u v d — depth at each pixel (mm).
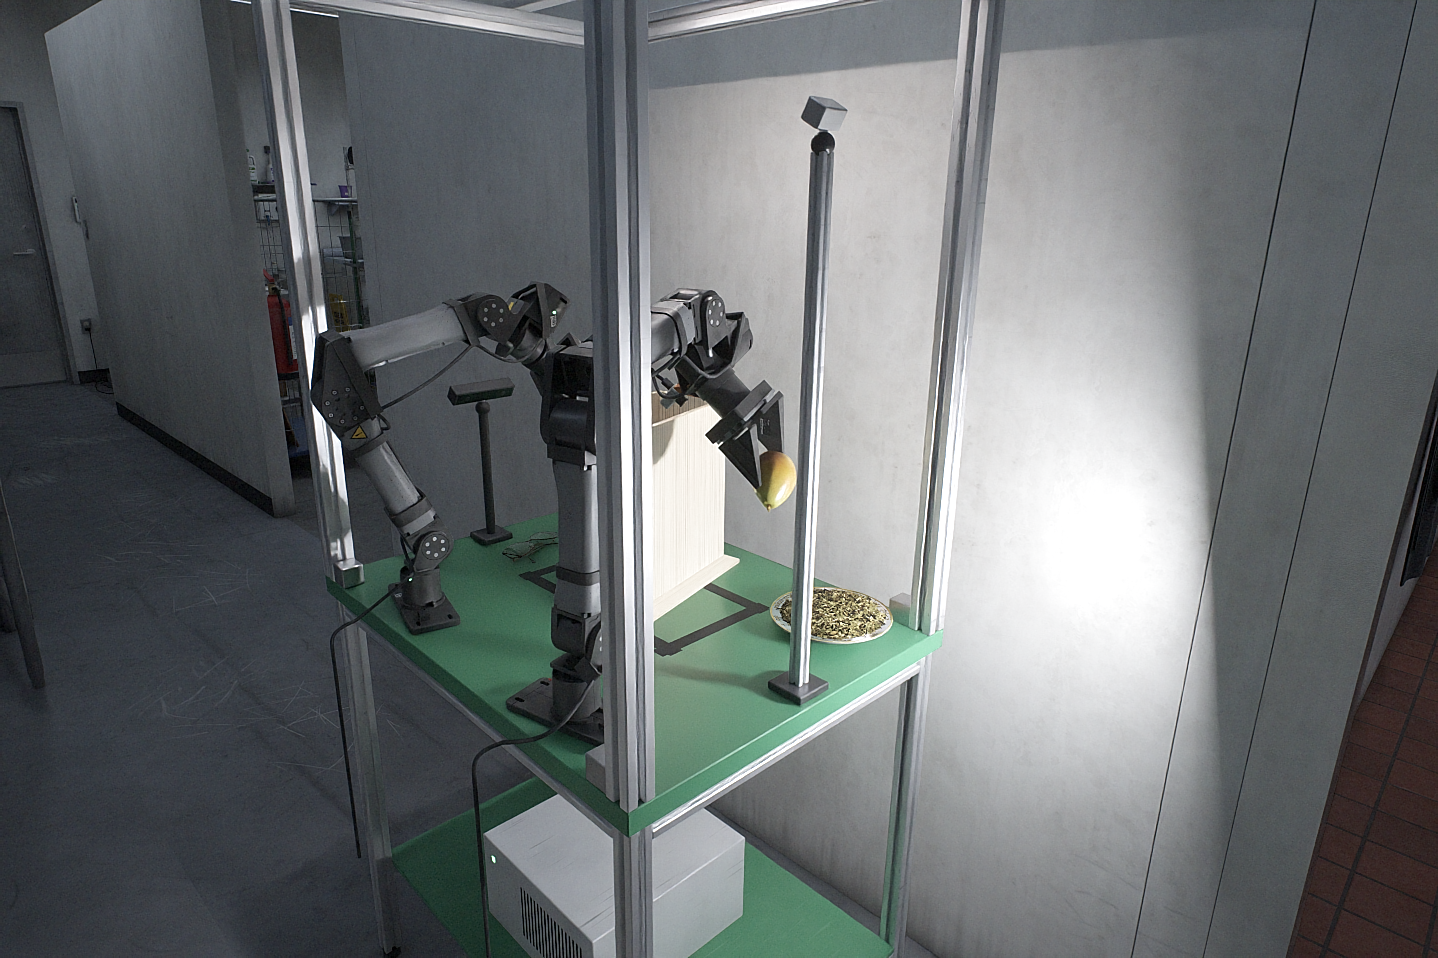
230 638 3005
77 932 1803
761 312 1752
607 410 830
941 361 1229
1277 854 1271
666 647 1290
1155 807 1386
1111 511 1339
